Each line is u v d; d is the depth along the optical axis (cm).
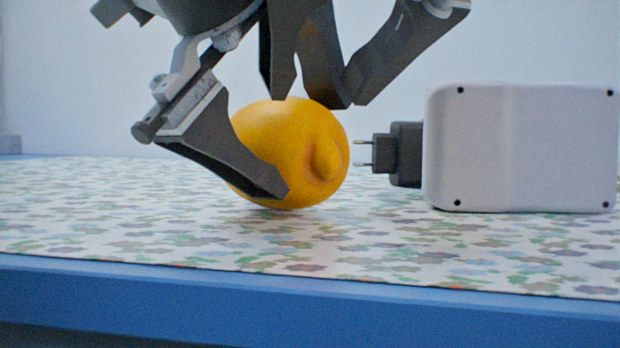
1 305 34.0
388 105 103.3
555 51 96.9
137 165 96.9
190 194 63.5
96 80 115.7
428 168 54.8
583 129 54.0
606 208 54.3
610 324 26.9
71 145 117.4
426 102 55.9
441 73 101.1
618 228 47.9
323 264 34.6
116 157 113.1
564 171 54.3
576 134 54.1
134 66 113.7
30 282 33.6
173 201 58.2
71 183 71.3
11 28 119.5
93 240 40.0
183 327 31.6
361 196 64.2
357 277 32.0
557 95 54.0
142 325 32.1
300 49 53.8
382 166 72.5
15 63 119.5
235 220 48.4
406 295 29.5
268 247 38.8
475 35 99.6
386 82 51.3
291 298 30.2
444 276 32.5
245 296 30.7
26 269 33.6
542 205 54.5
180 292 31.5
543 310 27.6
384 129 103.6
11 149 117.8
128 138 114.6
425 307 28.7
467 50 100.0
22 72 119.3
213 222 47.4
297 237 42.1
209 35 45.4
